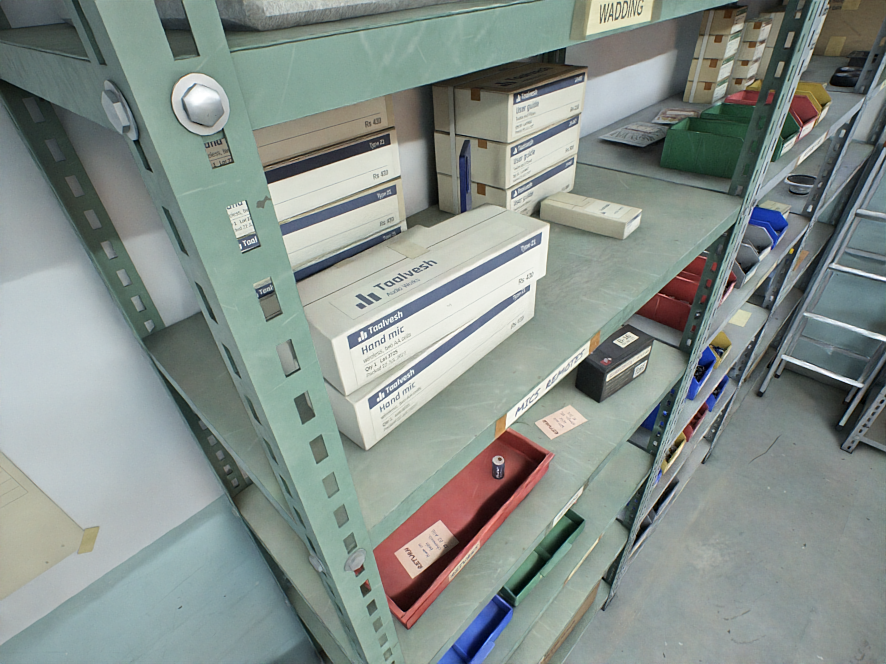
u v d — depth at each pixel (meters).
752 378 2.512
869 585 1.794
